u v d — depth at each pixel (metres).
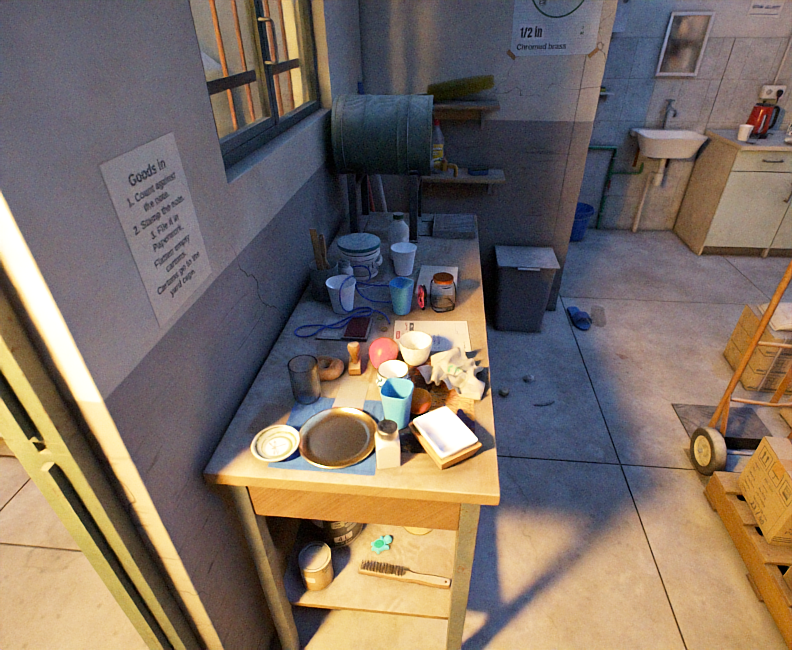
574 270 3.528
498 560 1.651
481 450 0.957
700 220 3.722
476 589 1.567
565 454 2.049
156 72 0.748
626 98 3.635
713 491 1.819
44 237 0.555
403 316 1.385
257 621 1.304
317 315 1.391
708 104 3.605
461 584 1.086
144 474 0.767
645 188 3.927
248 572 1.222
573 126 2.427
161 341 0.795
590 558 1.655
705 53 3.428
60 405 0.658
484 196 2.671
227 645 1.117
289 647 1.365
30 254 0.539
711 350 2.681
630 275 3.457
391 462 0.910
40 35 0.537
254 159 1.179
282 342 1.277
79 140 0.600
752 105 3.581
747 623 1.476
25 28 0.518
